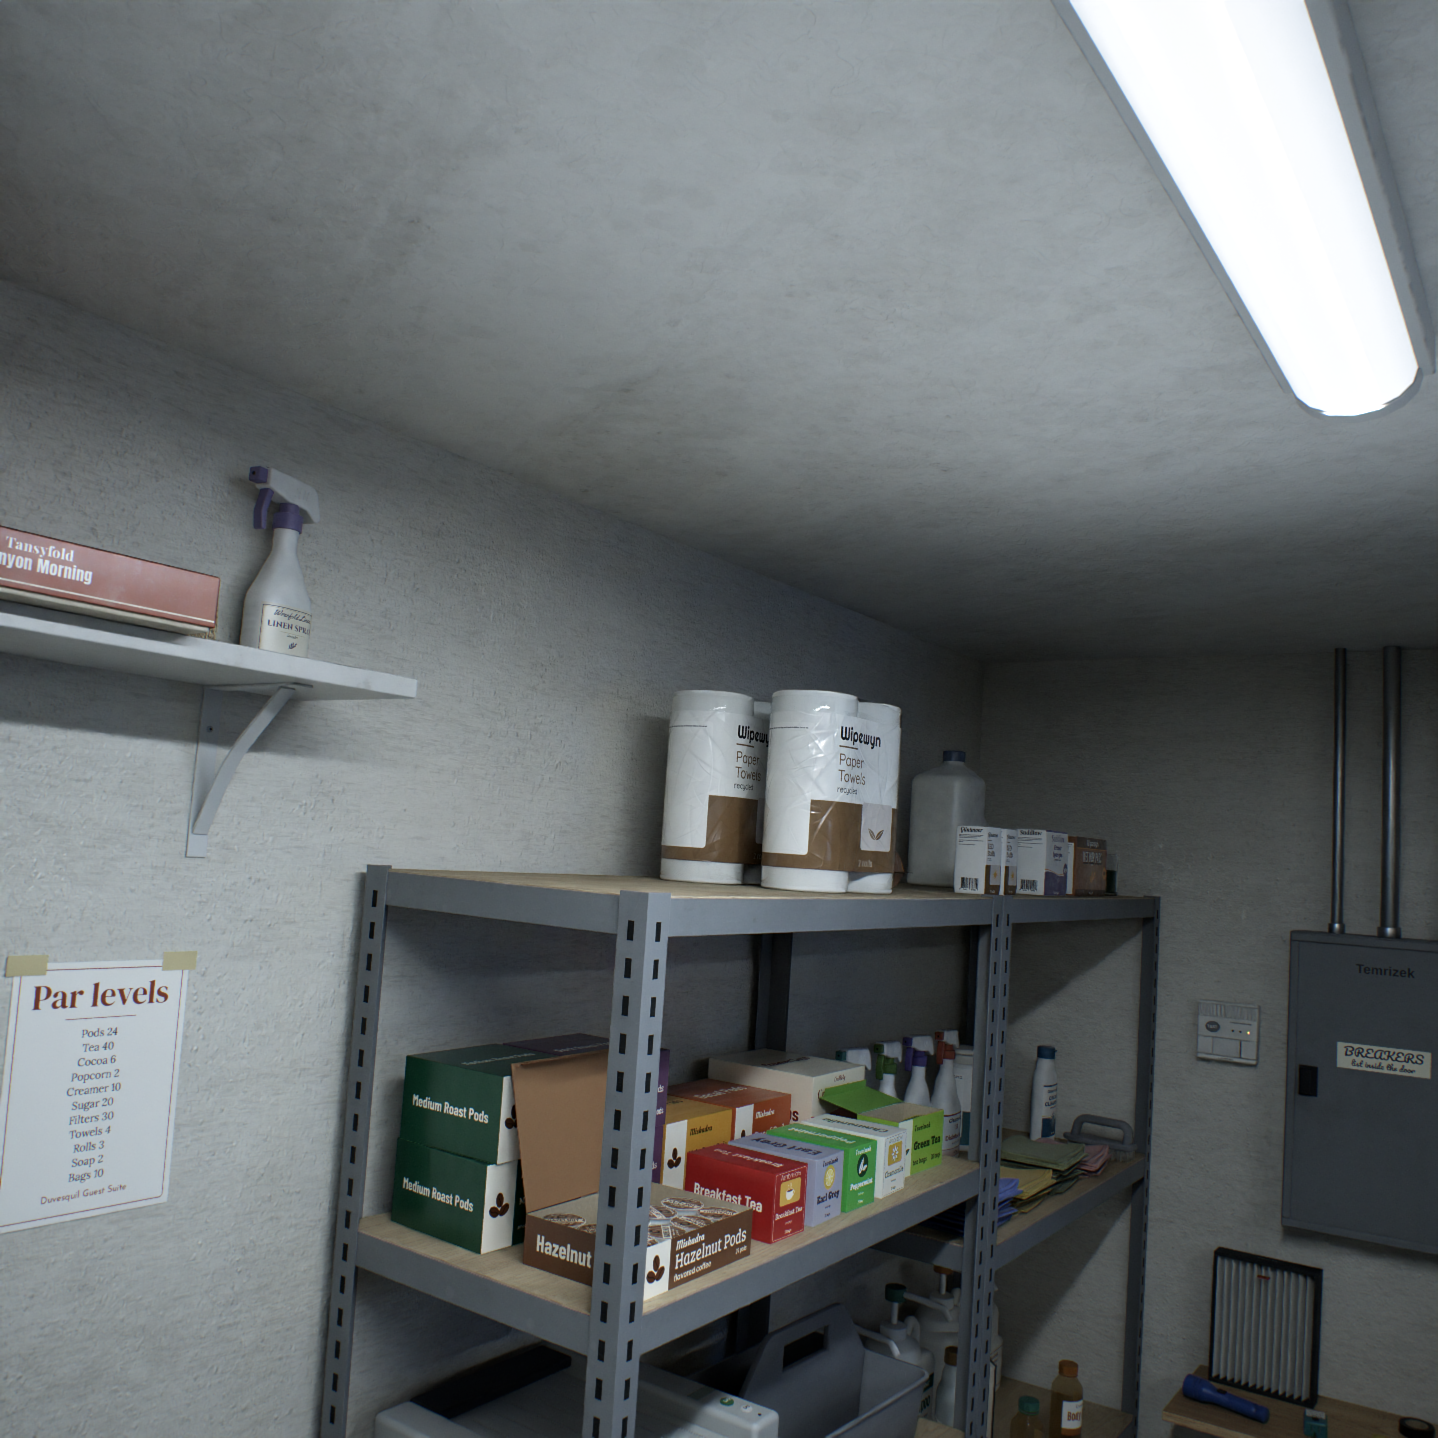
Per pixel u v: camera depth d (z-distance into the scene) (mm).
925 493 1707
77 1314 1228
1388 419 1309
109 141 921
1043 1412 2649
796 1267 1493
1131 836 2857
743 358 1275
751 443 1545
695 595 2114
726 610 2190
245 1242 1390
